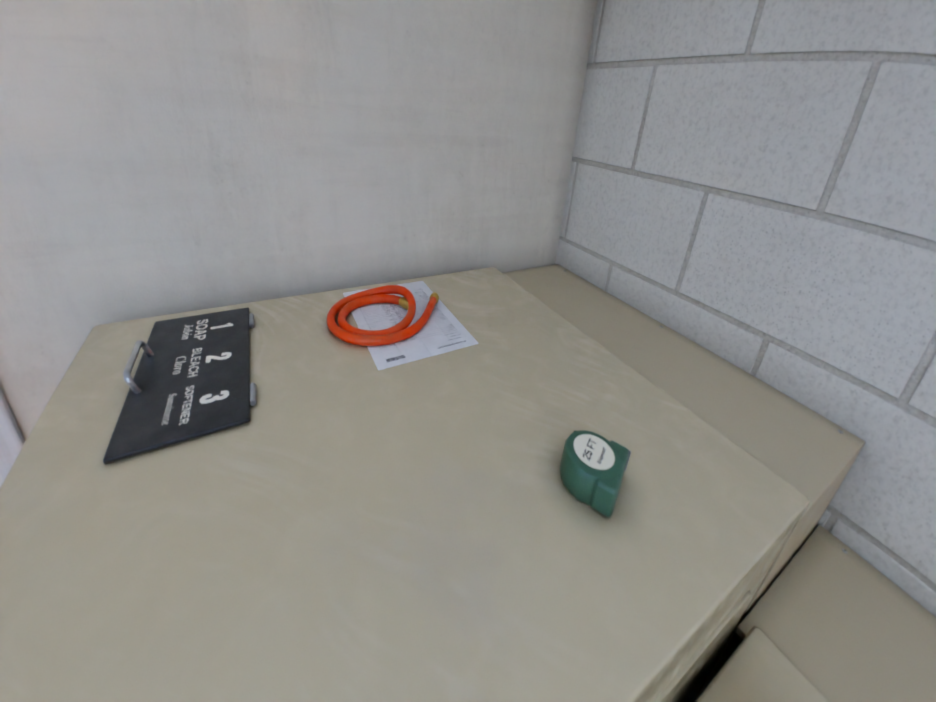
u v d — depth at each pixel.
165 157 0.636
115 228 0.634
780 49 0.651
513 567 0.360
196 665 0.278
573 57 0.992
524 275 1.112
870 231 0.583
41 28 0.509
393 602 0.325
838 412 0.646
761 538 0.411
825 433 0.624
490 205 1.022
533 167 1.053
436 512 0.401
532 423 0.530
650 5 0.847
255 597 0.319
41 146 0.553
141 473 0.408
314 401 0.527
